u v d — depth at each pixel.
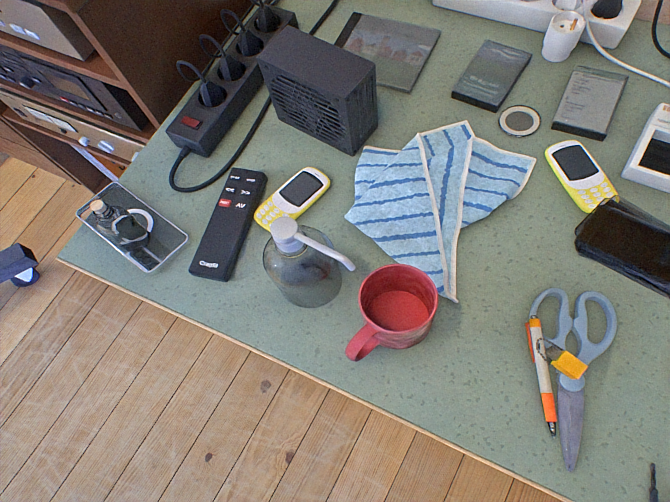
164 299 0.644
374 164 0.680
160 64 0.730
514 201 0.649
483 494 1.180
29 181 1.652
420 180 0.642
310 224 0.666
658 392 0.547
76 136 1.085
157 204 0.700
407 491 1.197
